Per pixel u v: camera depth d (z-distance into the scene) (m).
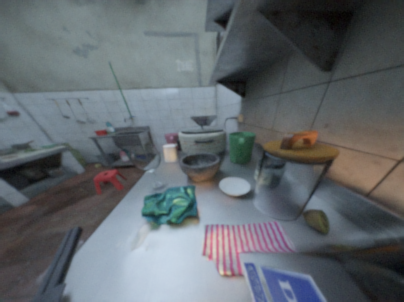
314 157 0.181
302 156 0.186
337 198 0.295
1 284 0.677
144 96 1.883
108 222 0.300
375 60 0.226
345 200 0.279
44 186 1.555
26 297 0.625
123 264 0.214
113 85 1.774
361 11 0.237
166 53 1.633
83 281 0.194
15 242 0.907
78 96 1.809
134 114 2.011
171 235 0.261
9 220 1.110
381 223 0.225
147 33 1.515
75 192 1.479
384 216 0.220
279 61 0.472
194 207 0.321
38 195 1.455
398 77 0.203
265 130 0.629
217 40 1.324
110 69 1.673
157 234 0.265
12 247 0.873
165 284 0.187
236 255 0.207
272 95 0.539
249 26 0.276
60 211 1.190
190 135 0.623
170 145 0.667
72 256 0.227
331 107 0.309
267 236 0.241
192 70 1.756
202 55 1.677
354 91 0.261
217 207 0.332
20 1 1.304
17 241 0.914
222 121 1.717
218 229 0.259
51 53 1.539
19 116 1.772
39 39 1.465
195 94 1.929
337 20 0.250
